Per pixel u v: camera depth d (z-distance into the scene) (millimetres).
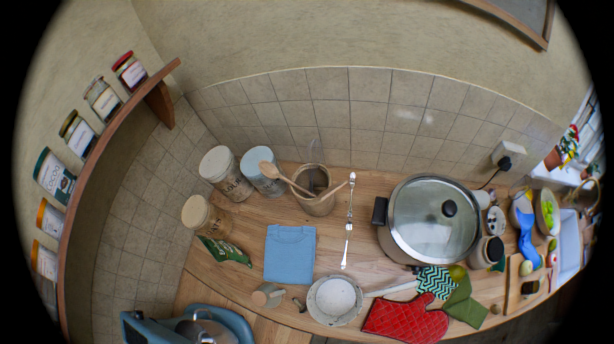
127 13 161
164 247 471
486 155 373
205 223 490
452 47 208
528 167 289
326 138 561
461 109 305
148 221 415
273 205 644
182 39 320
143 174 401
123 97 287
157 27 267
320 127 524
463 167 463
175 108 497
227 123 618
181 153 559
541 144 191
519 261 227
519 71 134
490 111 260
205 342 302
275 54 353
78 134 114
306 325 383
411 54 266
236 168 589
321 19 260
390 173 616
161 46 333
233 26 294
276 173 457
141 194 394
